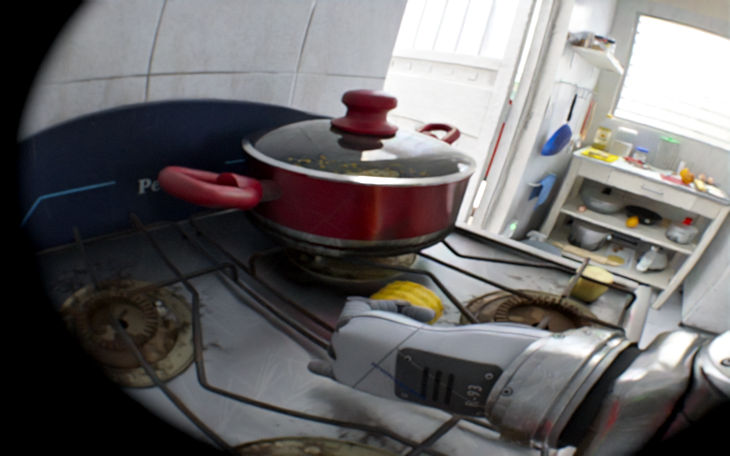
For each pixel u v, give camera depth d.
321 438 0.125
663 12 1.605
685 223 1.586
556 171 2.004
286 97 0.446
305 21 0.402
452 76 1.472
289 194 0.252
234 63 0.357
